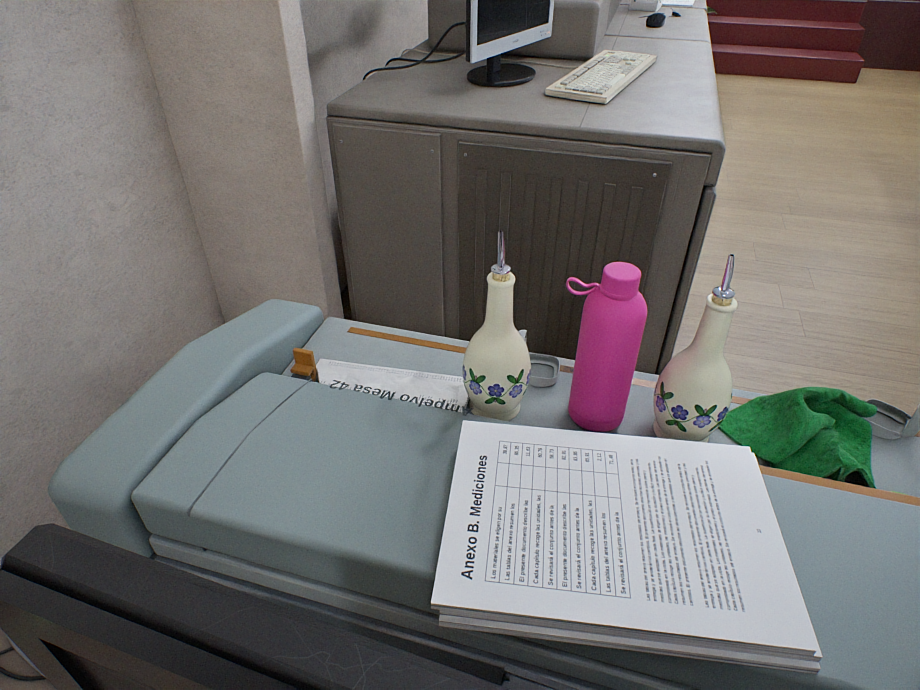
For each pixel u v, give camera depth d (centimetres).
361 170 149.5
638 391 84.2
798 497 63.7
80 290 132.1
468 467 60.5
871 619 50.8
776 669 47.8
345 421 71.0
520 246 149.5
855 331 239.0
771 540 53.9
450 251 157.0
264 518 58.7
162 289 156.3
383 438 68.4
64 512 64.5
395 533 57.4
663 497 57.6
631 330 67.9
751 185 350.0
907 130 424.6
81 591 14.5
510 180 139.7
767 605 49.1
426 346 92.1
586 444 62.9
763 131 422.7
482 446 62.7
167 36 134.1
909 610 51.4
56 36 116.7
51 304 125.9
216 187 154.8
